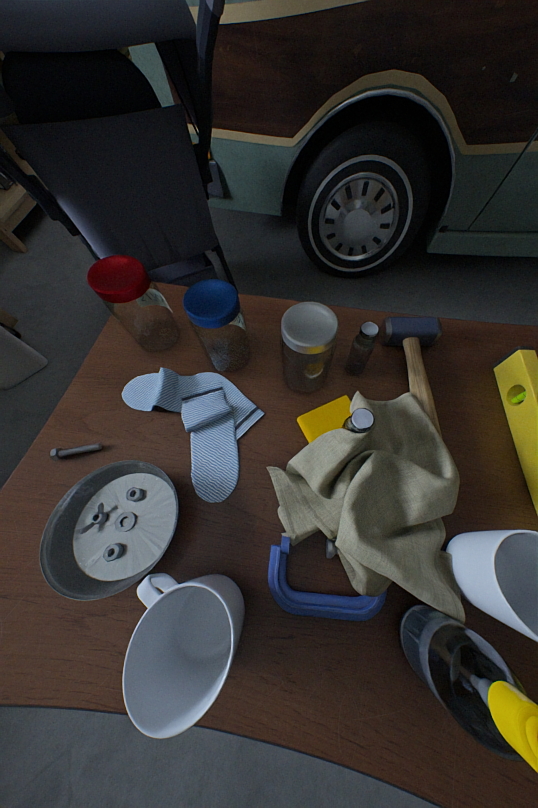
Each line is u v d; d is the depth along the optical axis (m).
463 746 0.286
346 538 0.308
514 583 0.328
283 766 0.803
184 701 0.243
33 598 0.331
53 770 0.816
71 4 0.502
